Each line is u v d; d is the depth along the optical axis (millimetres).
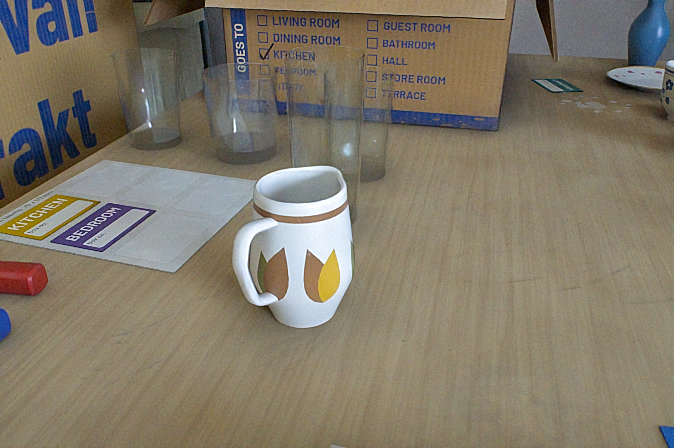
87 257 457
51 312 394
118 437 301
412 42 691
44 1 768
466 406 320
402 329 379
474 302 405
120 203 538
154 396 326
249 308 399
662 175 600
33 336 372
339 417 313
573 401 323
